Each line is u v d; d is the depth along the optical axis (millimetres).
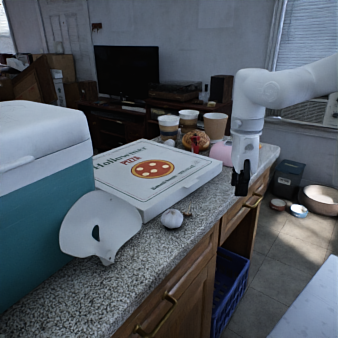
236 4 2430
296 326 631
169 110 2673
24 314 458
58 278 522
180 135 1269
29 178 433
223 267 1451
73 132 484
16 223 436
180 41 2866
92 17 3463
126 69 3118
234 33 2522
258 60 2481
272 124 2594
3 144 390
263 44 2412
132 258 566
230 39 2561
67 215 515
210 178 859
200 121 2650
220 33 2596
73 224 525
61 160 475
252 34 2436
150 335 546
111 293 490
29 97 3778
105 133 3500
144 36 3106
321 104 2204
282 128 2553
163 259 562
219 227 843
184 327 796
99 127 3395
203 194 791
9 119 460
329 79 565
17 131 408
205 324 956
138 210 658
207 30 2659
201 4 2608
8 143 395
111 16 3282
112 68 3240
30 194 443
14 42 4647
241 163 660
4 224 420
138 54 2944
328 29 2137
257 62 2492
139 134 2978
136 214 601
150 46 2817
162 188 737
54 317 451
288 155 2623
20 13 4296
